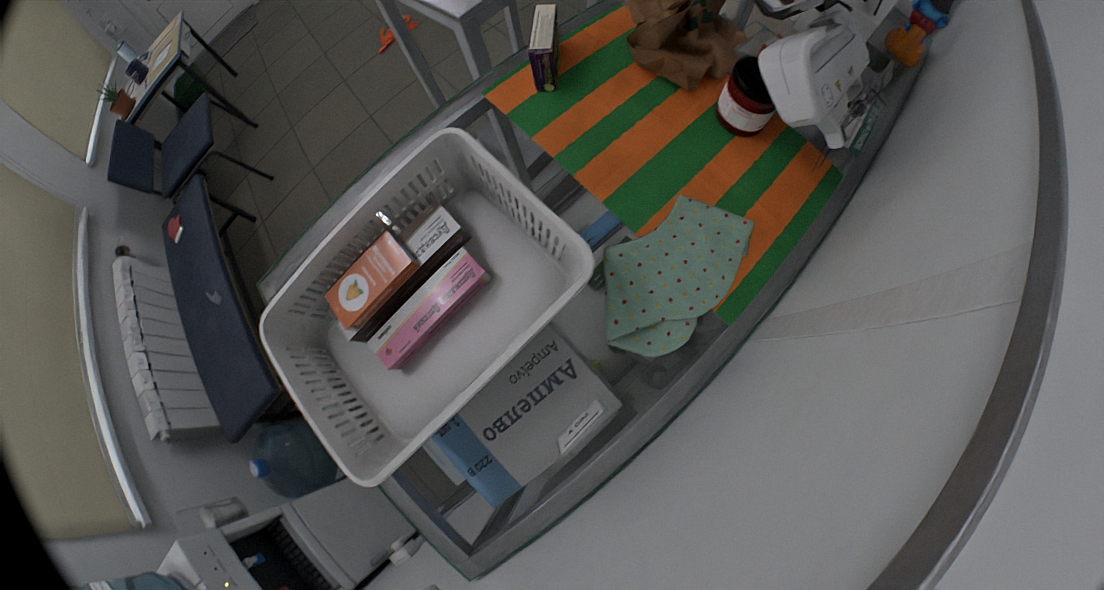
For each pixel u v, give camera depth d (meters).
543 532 0.311
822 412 0.157
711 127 0.426
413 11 1.852
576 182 1.500
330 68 1.744
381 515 0.958
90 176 0.655
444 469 1.154
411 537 1.080
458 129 0.324
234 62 1.864
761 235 0.386
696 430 0.276
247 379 0.841
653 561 0.151
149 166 0.953
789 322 0.296
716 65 0.438
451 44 1.747
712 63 0.442
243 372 0.847
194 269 0.945
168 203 1.284
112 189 0.816
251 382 0.839
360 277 0.315
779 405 0.202
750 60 0.361
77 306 0.421
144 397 0.563
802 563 0.084
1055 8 0.084
